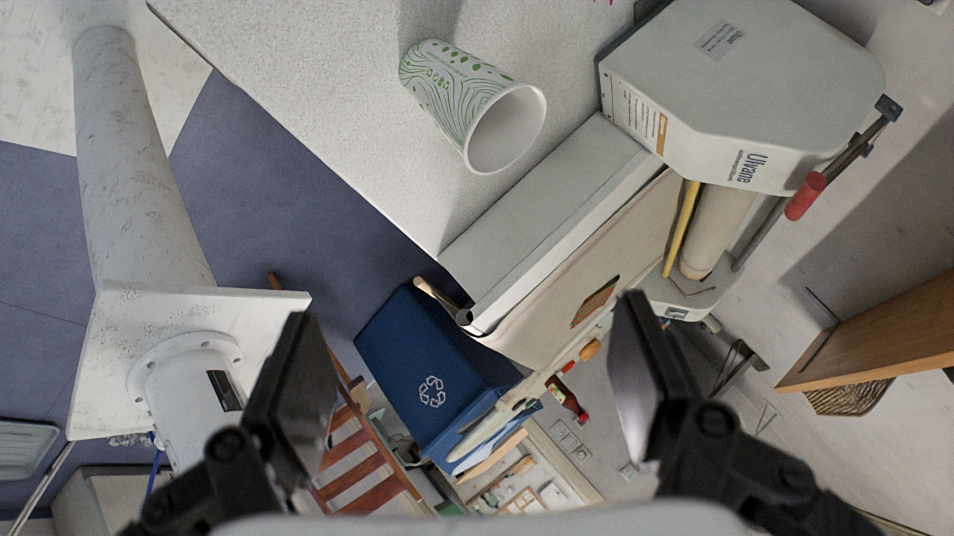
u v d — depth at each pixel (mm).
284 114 326
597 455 2338
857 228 708
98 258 400
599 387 2456
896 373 524
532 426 2476
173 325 351
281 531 66
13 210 785
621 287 1081
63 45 663
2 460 1141
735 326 1648
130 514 1487
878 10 400
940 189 480
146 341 339
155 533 74
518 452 4987
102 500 1413
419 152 460
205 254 1331
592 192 595
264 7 255
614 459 2305
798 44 459
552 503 4979
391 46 346
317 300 1909
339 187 1548
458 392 2017
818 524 69
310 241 1635
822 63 442
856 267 779
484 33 398
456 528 67
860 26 439
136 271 383
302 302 457
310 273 1758
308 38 294
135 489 1609
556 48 478
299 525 67
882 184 585
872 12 409
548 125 580
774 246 1027
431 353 2115
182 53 869
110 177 452
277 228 1479
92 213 431
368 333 2299
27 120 694
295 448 101
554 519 67
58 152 790
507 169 591
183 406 337
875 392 719
